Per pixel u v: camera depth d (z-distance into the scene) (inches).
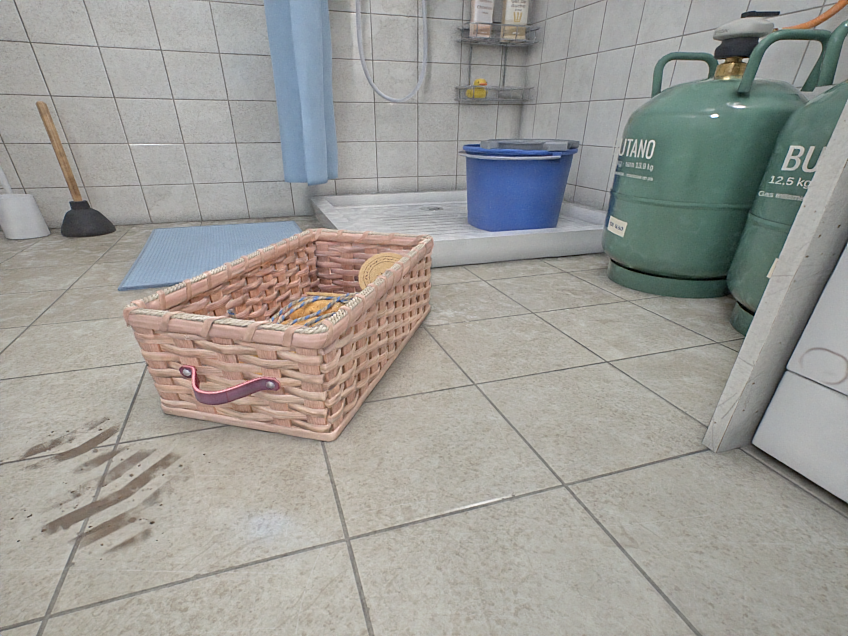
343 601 13.20
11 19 48.80
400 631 12.44
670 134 31.31
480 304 34.86
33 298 35.53
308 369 18.04
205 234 54.74
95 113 54.37
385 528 15.57
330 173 58.04
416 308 30.24
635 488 17.33
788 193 25.03
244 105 58.49
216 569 14.13
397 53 60.97
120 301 35.06
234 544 14.95
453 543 15.03
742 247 28.85
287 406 19.54
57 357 26.72
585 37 54.89
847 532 15.60
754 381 17.49
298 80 47.72
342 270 33.79
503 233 44.21
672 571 14.15
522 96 64.10
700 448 19.49
